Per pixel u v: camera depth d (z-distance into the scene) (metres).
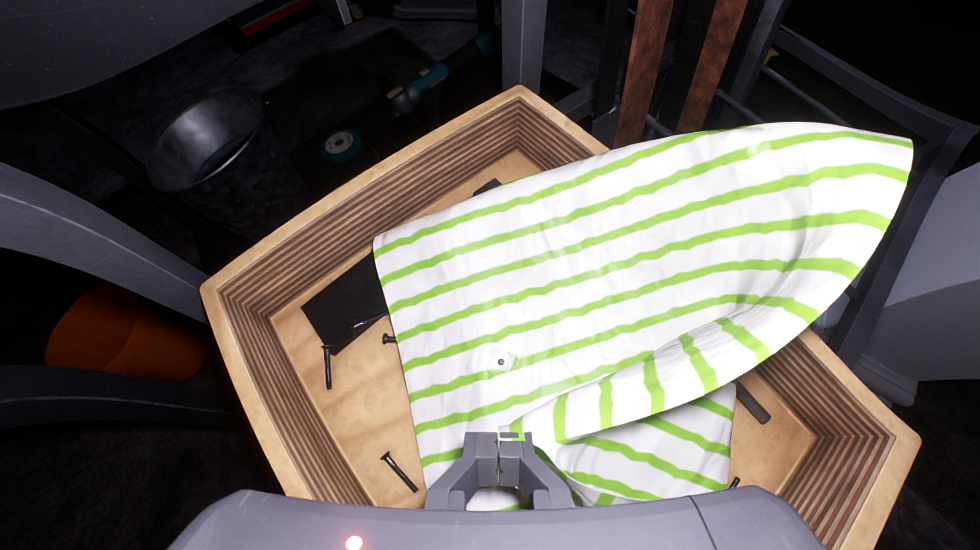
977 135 1.235
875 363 0.676
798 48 0.459
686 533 0.085
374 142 0.895
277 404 0.180
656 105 0.713
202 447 0.752
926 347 0.566
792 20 1.657
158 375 0.718
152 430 0.762
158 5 0.222
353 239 0.257
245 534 0.081
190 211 0.758
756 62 0.387
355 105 1.280
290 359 0.238
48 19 0.198
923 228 0.545
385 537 0.087
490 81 0.542
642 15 0.240
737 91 0.433
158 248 0.178
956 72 1.450
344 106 1.280
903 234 0.293
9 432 0.757
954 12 1.615
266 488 0.719
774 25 0.346
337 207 0.223
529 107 0.262
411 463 0.209
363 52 1.446
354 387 0.230
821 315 0.742
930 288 0.483
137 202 1.115
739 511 0.090
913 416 0.747
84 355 0.638
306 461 0.167
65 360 0.600
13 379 0.229
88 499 0.686
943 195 0.536
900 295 0.535
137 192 1.138
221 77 1.443
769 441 0.208
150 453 0.736
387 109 0.951
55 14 0.198
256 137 0.566
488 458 0.130
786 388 0.208
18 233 0.114
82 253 0.133
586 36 1.470
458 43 1.449
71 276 0.974
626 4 0.223
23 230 0.114
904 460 0.144
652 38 0.268
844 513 0.141
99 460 0.724
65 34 0.205
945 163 0.338
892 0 1.824
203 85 1.427
